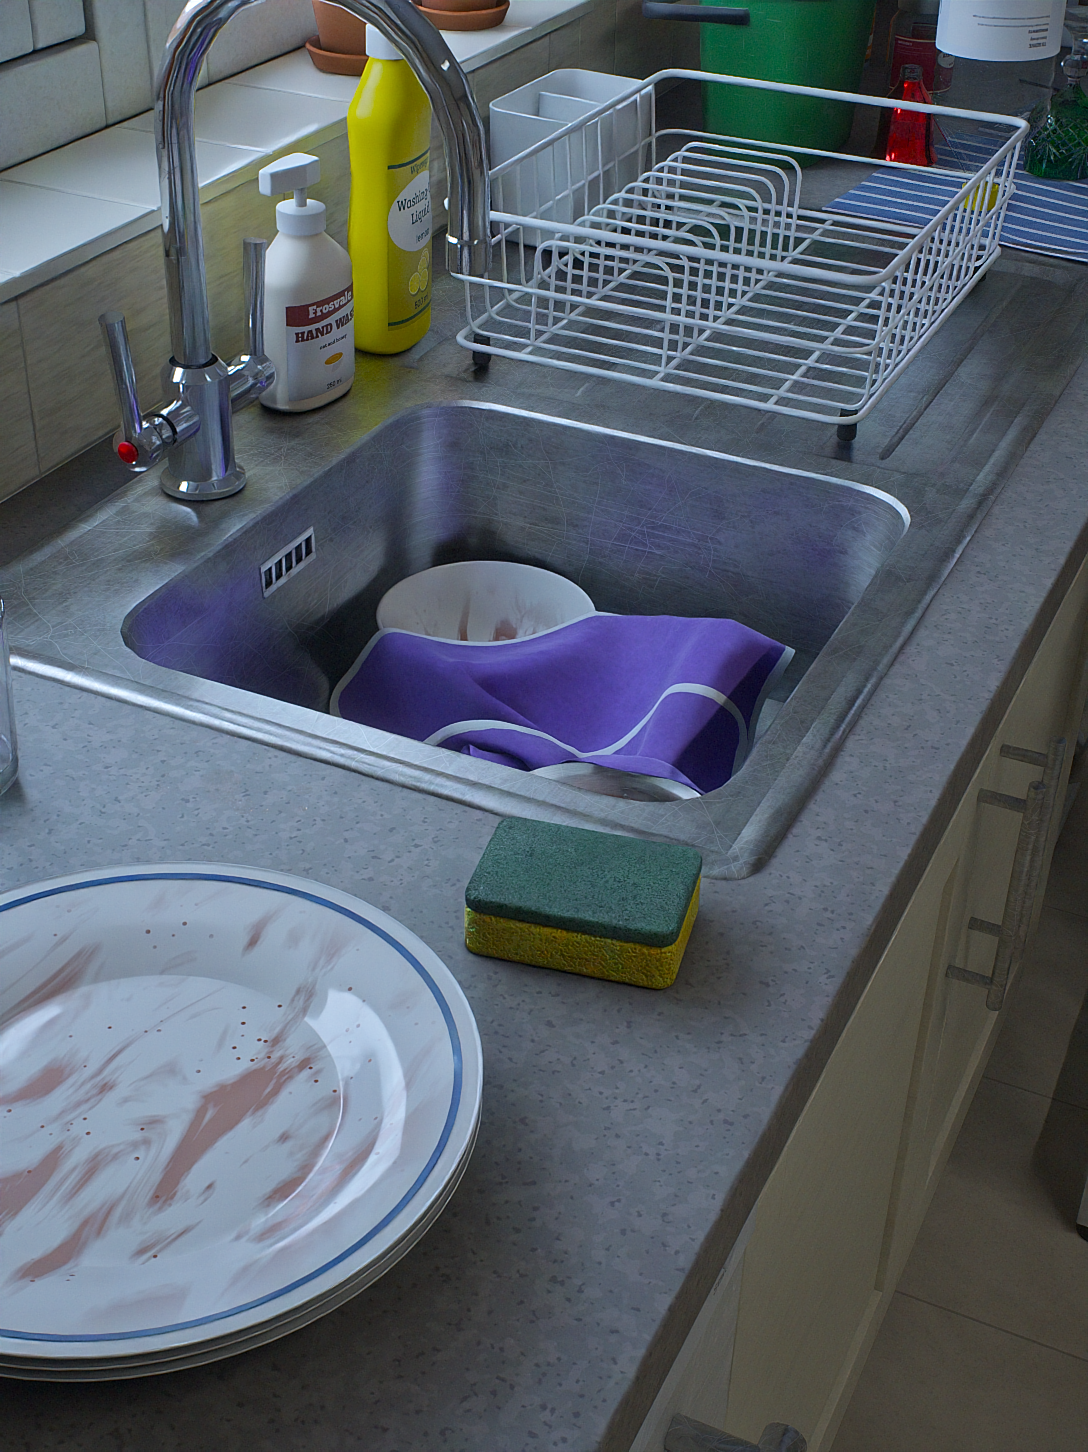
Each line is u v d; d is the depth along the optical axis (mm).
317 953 796
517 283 1547
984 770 1326
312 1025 776
